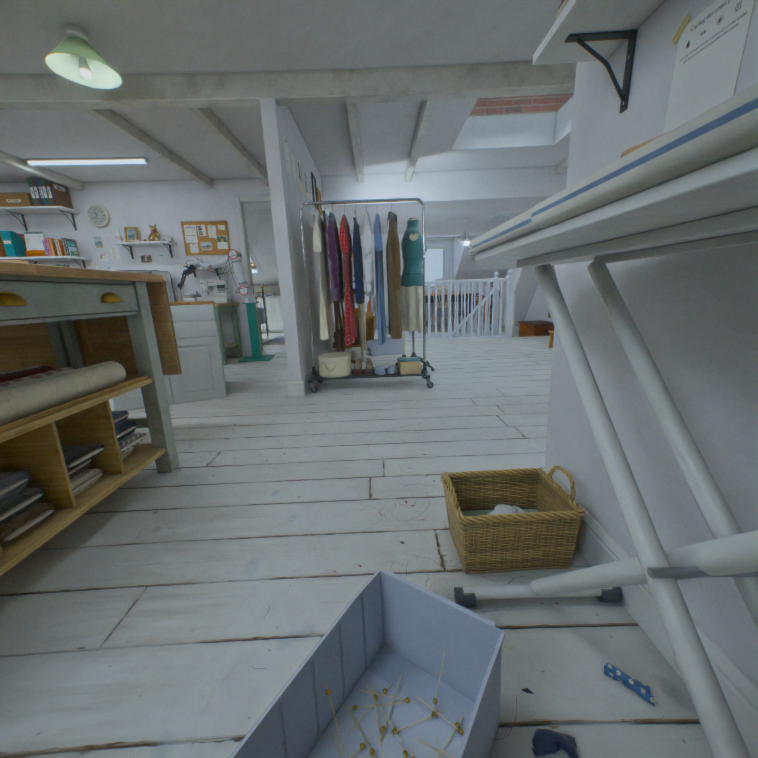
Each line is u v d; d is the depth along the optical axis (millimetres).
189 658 852
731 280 644
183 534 1292
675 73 748
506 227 495
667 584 438
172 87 2465
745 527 639
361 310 4184
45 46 2188
